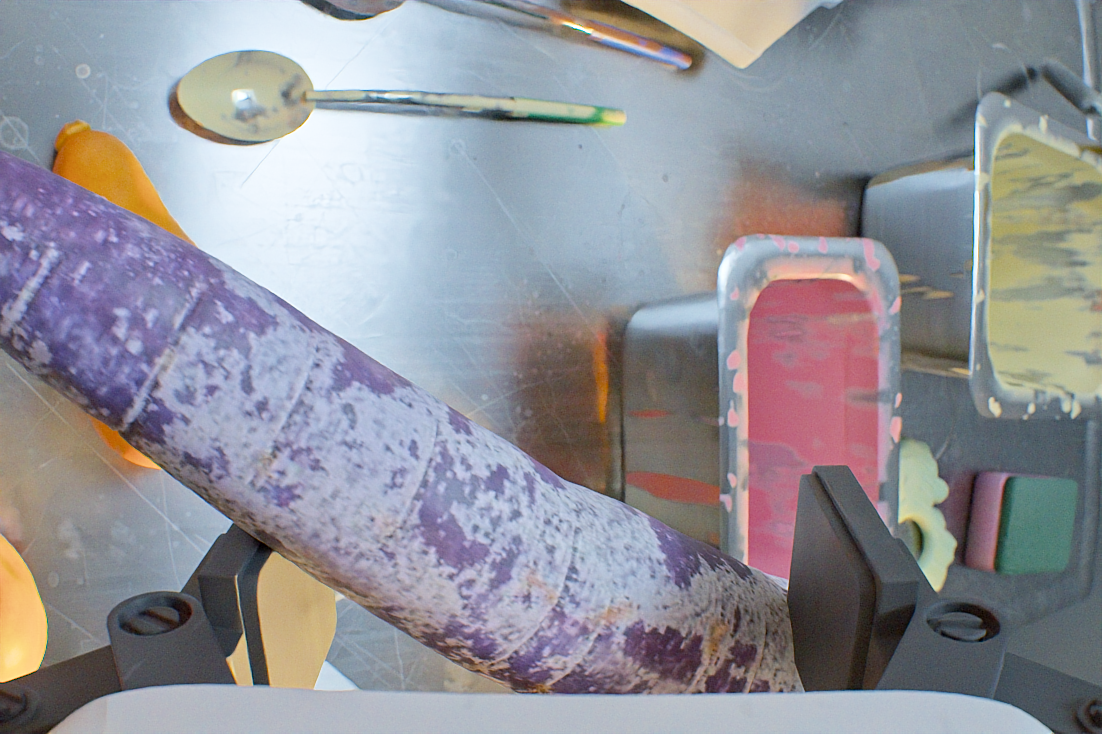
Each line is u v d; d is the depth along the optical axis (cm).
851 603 12.3
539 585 13.2
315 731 8.2
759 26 44.4
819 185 53.1
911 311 50.6
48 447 32.8
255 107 36.2
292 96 36.6
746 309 36.9
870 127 55.4
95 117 33.1
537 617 13.2
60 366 10.8
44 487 32.7
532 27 42.9
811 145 52.7
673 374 41.6
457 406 41.7
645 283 46.8
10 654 26.6
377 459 12.1
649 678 14.1
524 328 43.3
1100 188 53.9
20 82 31.5
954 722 8.2
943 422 60.2
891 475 42.0
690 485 40.9
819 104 53.0
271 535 12.2
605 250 45.5
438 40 40.5
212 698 8.7
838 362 42.9
